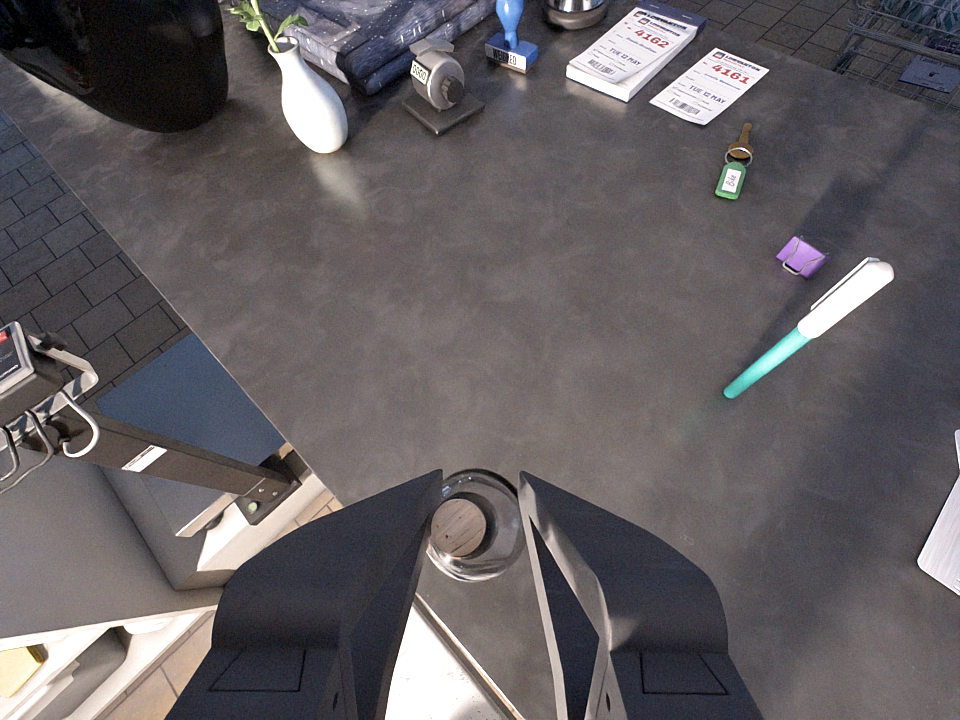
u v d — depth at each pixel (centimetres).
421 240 38.8
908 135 40.2
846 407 29.6
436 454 30.1
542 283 35.8
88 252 189.1
